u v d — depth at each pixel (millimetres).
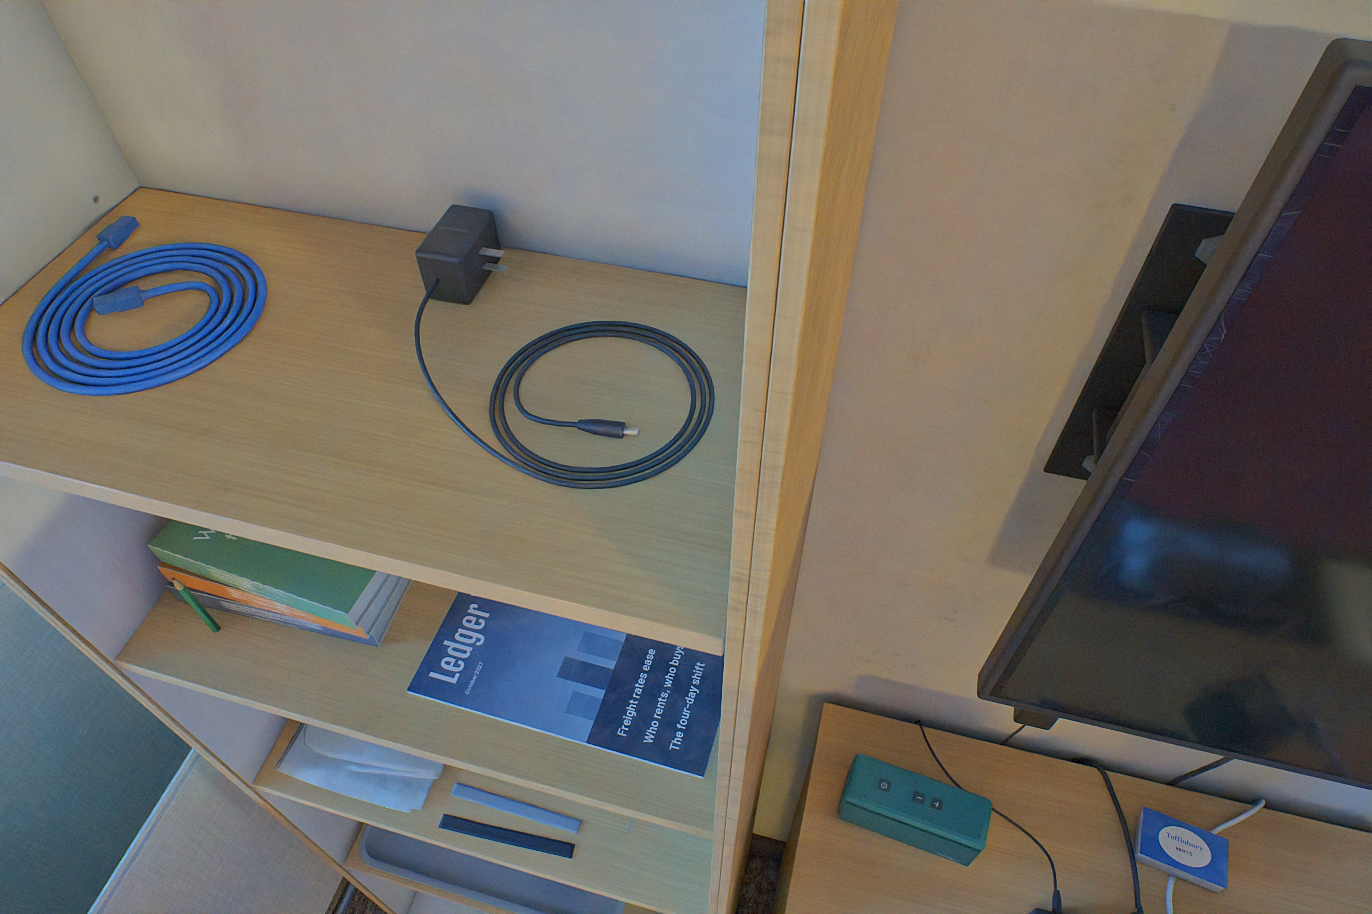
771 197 230
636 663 767
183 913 1119
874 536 855
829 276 344
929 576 881
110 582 753
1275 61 453
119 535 753
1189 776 988
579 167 576
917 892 962
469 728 734
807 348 301
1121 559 563
